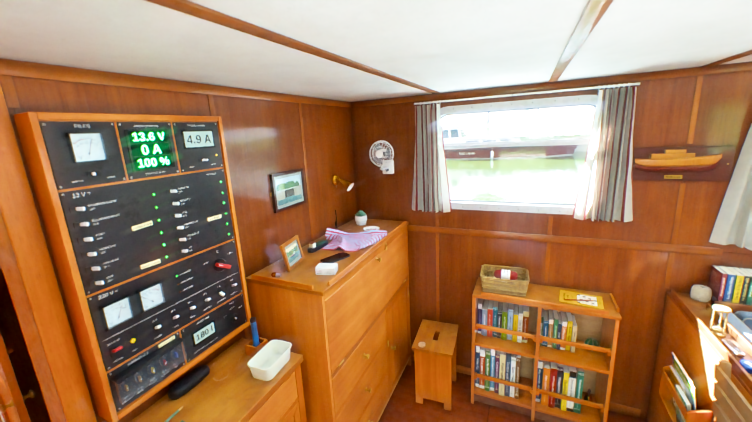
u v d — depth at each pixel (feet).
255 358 4.230
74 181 2.848
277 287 4.729
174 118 3.607
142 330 3.423
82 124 2.881
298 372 4.531
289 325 4.816
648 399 6.429
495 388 6.964
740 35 3.163
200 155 3.942
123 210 3.209
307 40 2.547
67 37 2.180
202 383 4.077
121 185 3.183
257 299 4.986
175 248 3.710
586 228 6.226
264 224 5.314
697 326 4.839
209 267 4.128
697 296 5.491
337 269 5.051
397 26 2.325
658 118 5.430
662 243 5.782
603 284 6.315
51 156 2.702
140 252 3.370
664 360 5.851
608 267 6.216
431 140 6.858
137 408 3.645
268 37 2.352
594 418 6.259
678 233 5.656
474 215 7.064
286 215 5.800
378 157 7.121
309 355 4.779
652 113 5.448
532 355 6.342
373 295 6.009
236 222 4.457
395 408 7.117
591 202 6.073
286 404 4.323
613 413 6.708
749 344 4.262
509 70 4.463
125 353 3.284
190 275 3.894
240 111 4.764
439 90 6.348
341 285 4.910
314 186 6.536
